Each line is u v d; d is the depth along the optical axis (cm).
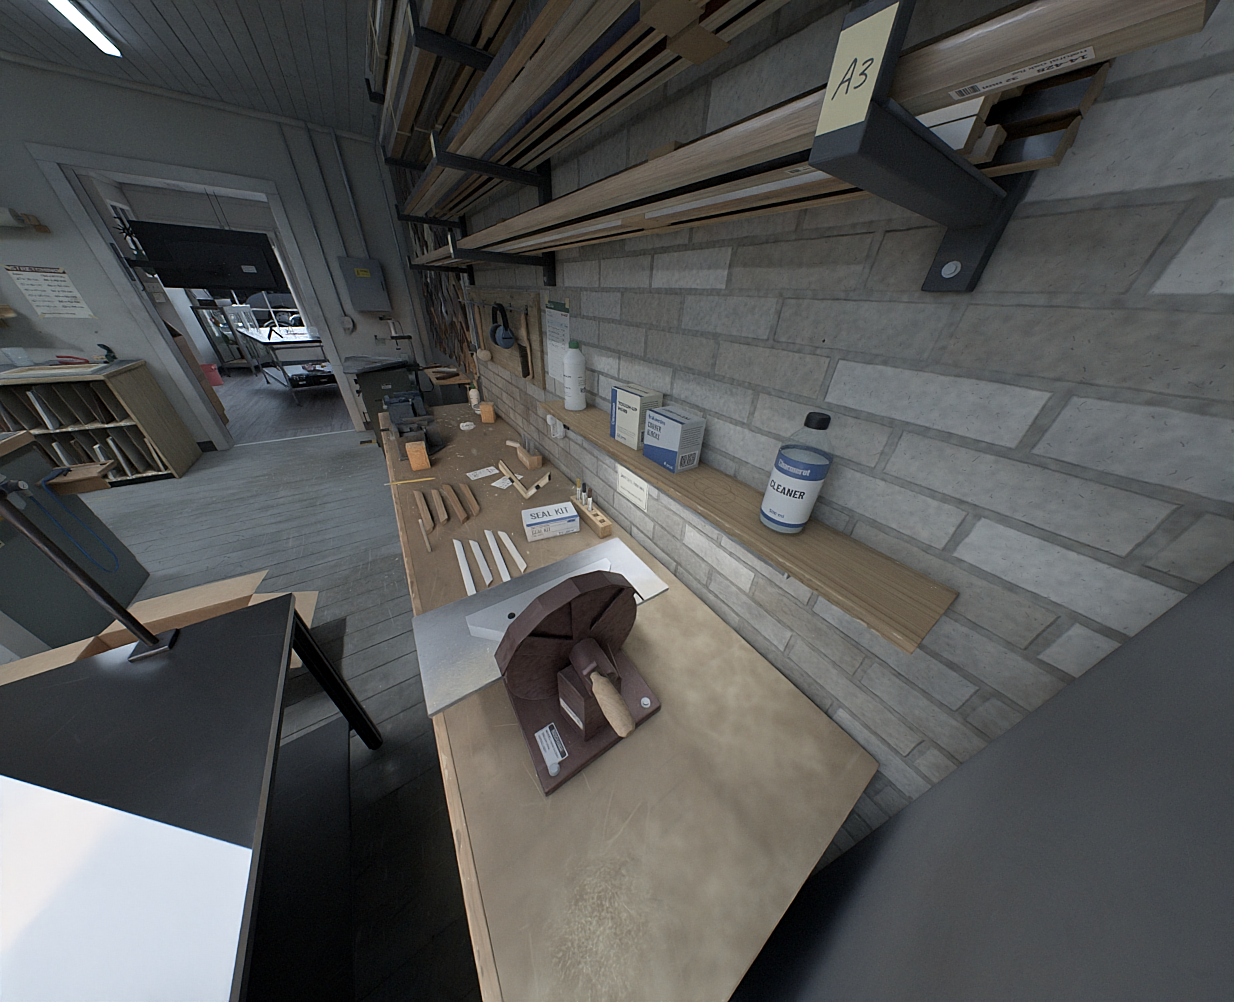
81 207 244.6
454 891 98.1
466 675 53.5
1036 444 35.4
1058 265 31.5
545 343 130.1
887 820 60.5
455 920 94.1
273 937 76.6
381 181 319.3
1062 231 30.9
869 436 47.8
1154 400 29.3
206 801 54.2
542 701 63.0
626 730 38.5
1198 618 26.9
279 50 196.0
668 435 68.2
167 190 523.8
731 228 56.8
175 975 40.6
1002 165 25.4
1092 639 35.6
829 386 50.5
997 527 39.4
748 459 66.0
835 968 38.9
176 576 196.4
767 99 47.6
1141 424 30.1
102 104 233.4
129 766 57.6
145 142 248.1
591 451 121.3
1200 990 12.7
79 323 266.1
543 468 151.2
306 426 405.1
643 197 37.9
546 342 129.1
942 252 35.4
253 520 245.0
